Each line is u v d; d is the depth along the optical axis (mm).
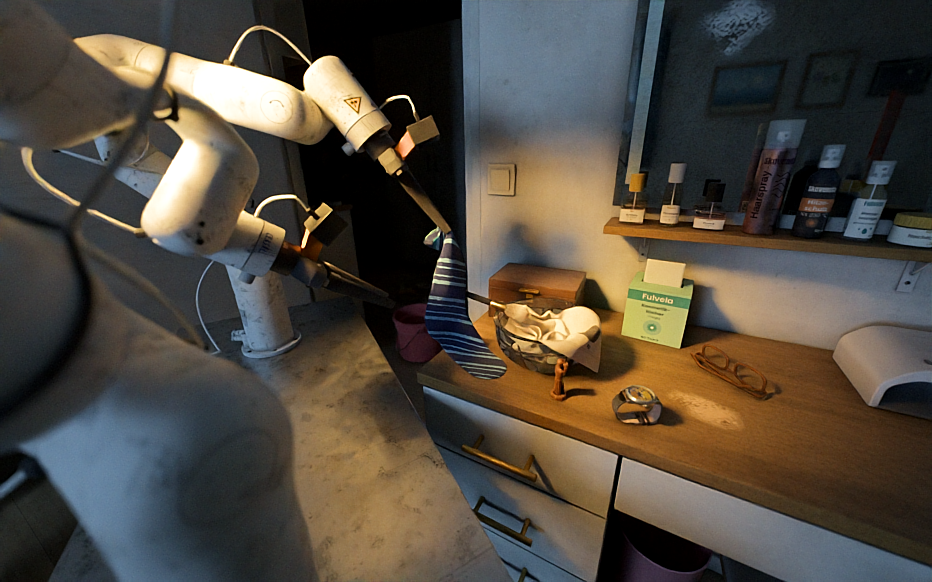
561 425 546
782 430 519
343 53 3979
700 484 471
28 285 127
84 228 931
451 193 3205
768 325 767
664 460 480
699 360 691
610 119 785
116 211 980
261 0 1247
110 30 915
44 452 185
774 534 442
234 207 389
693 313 831
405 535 415
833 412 551
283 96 494
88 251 167
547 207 919
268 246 466
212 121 345
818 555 425
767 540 449
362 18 3473
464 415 649
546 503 619
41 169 852
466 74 911
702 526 487
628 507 537
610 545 1087
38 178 336
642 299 742
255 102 491
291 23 1546
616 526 915
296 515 248
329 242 506
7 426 125
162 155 646
